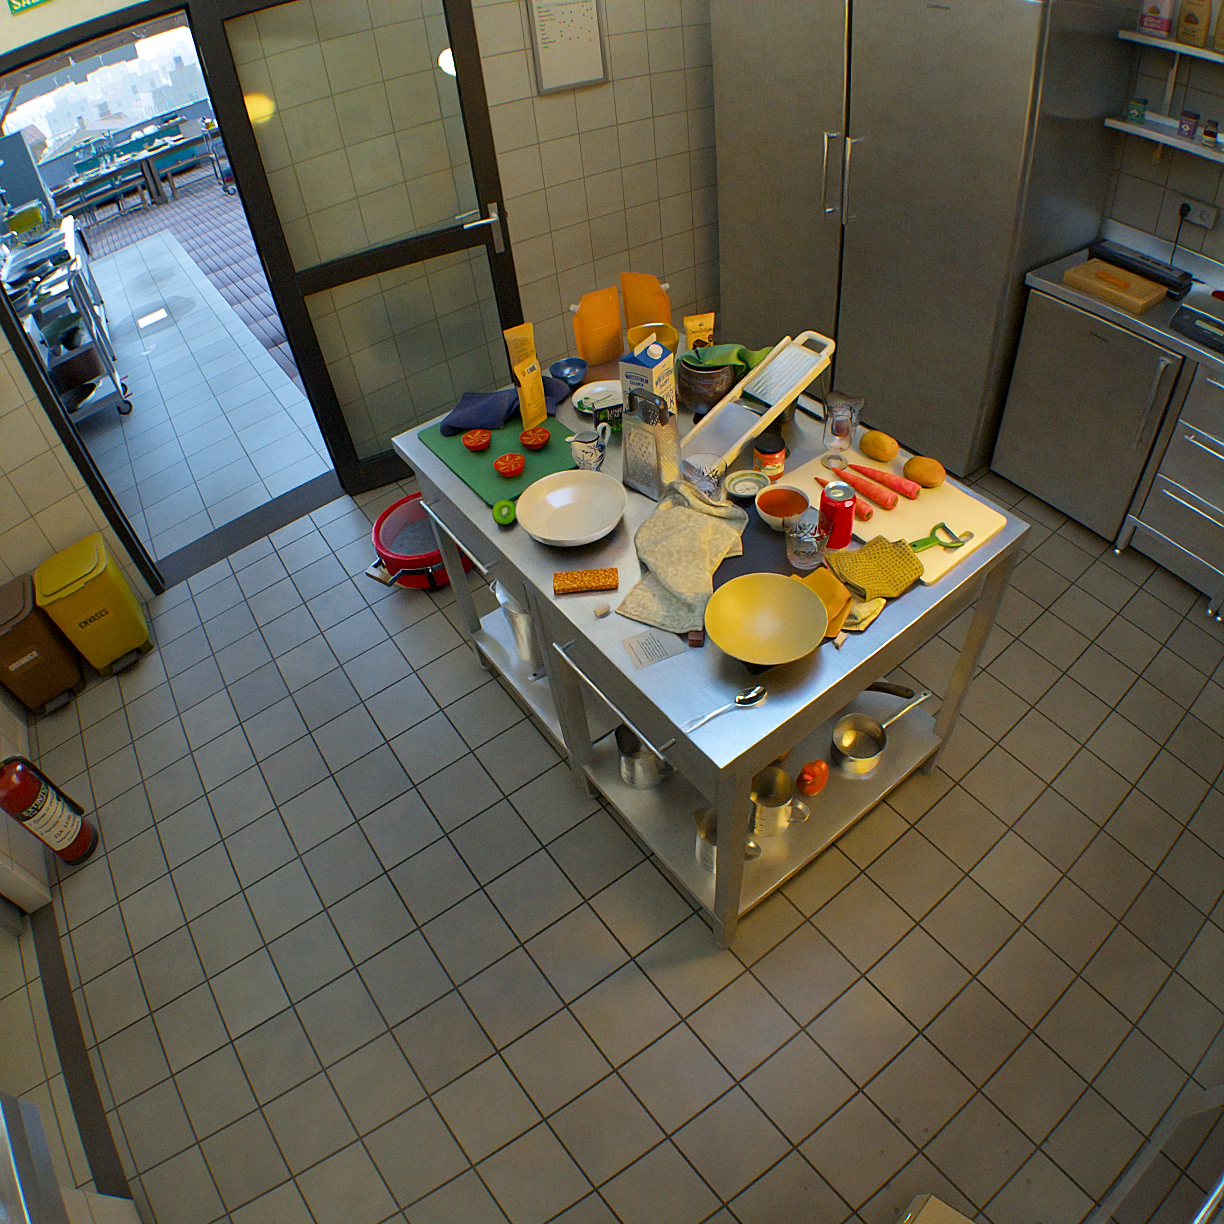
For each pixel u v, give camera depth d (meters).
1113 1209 1.066
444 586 2.773
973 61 1.900
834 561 1.383
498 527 1.550
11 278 3.992
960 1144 1.384
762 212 3.019
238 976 1.795
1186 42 1.713
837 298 2.969
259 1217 1.359
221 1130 1.503
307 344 2.695
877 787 1.848
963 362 2.604
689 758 1.293
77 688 2.550
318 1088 1.588
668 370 1.551
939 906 1.794
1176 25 1.834
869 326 2.893
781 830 1.782
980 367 2.552
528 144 2.791
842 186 2.618
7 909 1.837
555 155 2.889
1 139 5.448
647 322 2.003
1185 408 2.080
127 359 4.817
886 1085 1.506
